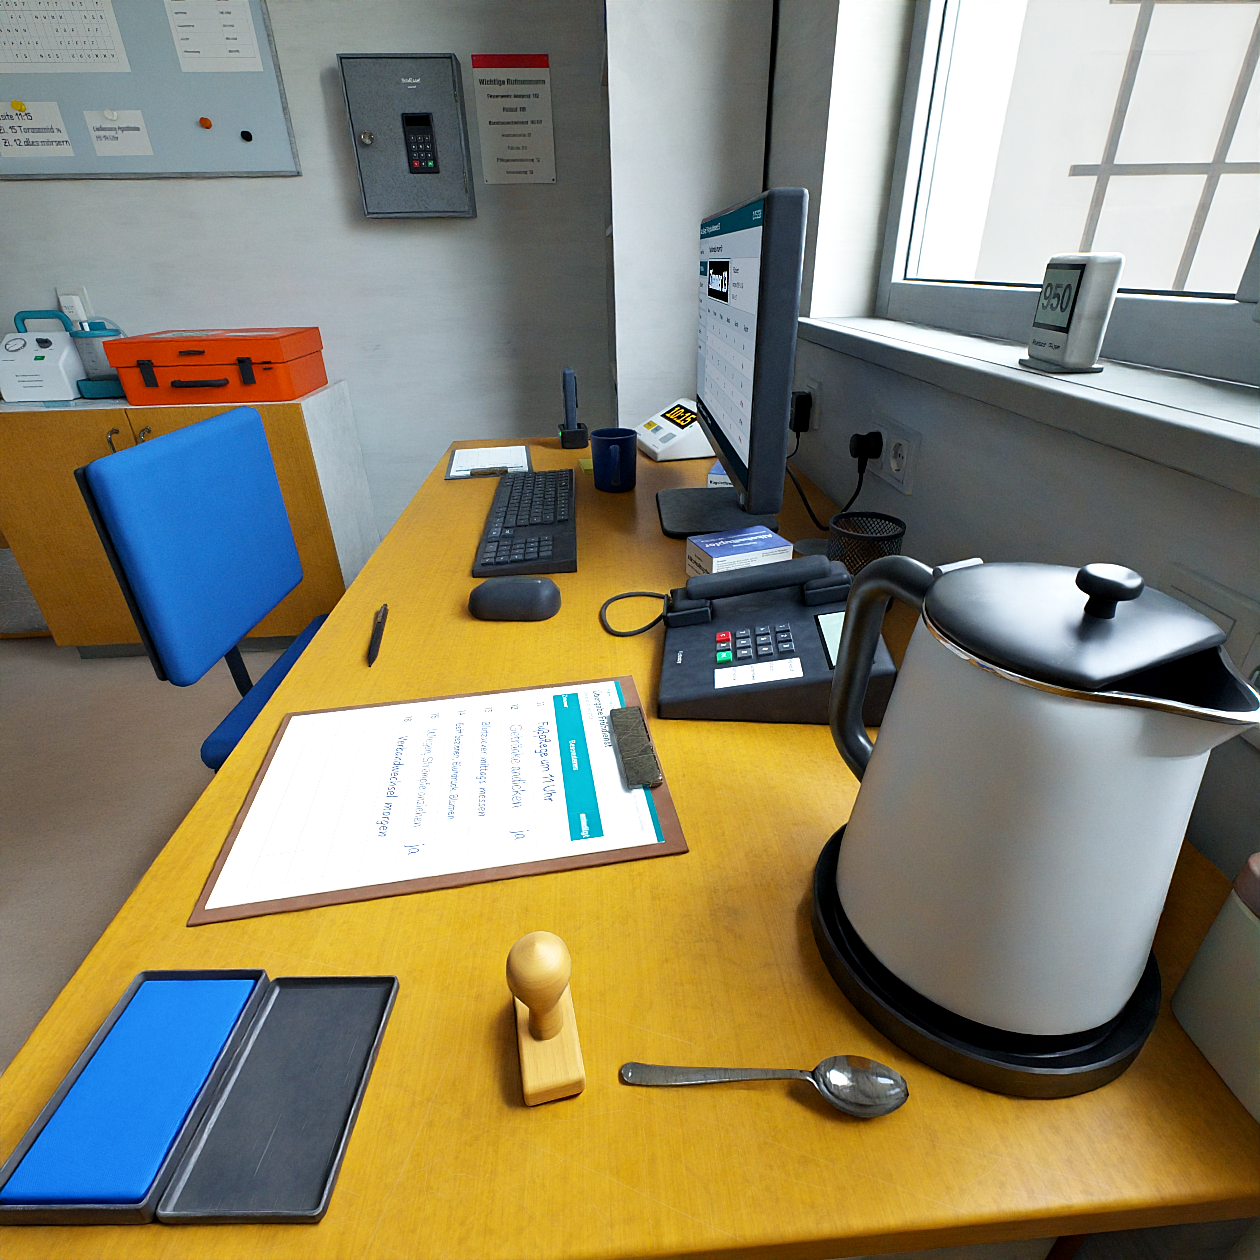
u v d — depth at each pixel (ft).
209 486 3.448
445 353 7.192
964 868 1.010
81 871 4.666
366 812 1.655
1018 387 2.002
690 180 4.856
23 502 6.218
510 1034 1.186
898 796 1.092
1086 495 1.907
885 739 1.145
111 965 1.318
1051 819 0.923
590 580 2.867
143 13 5.749
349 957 1.324
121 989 1.273
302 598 6.849
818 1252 0.956
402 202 6.262
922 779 1.039
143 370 5.822
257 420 3.892
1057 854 0.938
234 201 6.442
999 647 0.909
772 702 1.922
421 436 7.573
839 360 3.718
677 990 1.252
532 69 6.125
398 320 7.014
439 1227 0.950
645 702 2.069
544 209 6.647
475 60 6.068
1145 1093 1.085
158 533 3.077
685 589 2.396
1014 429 2.216
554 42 6.059
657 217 4.949
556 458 4.658
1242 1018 1.055
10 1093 1.115
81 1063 1.113
